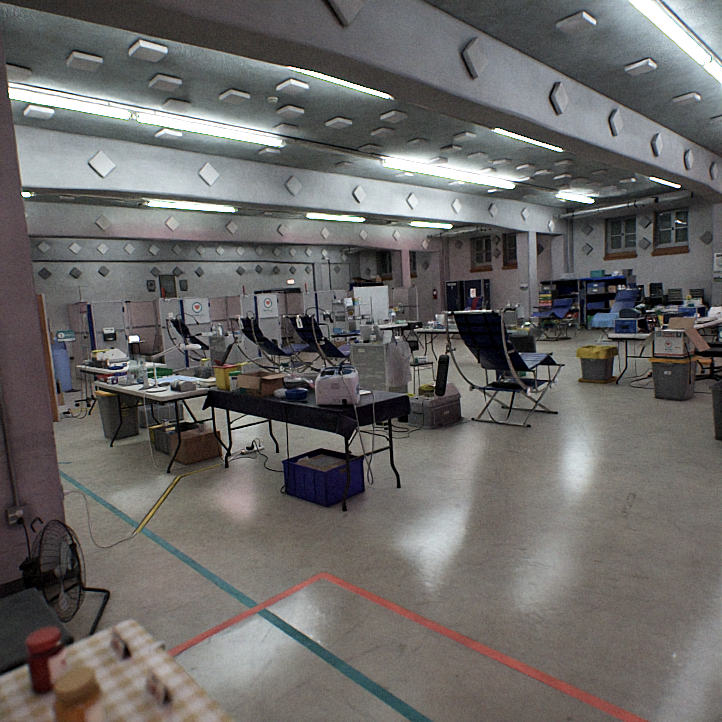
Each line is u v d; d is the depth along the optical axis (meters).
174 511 3.958
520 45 5.948
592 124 7.486
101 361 7.369
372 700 1.985
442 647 2.257
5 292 2.778
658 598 2.509
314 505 3.907
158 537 3.521
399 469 4.597
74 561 2.565
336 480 3.909
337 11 4.177
